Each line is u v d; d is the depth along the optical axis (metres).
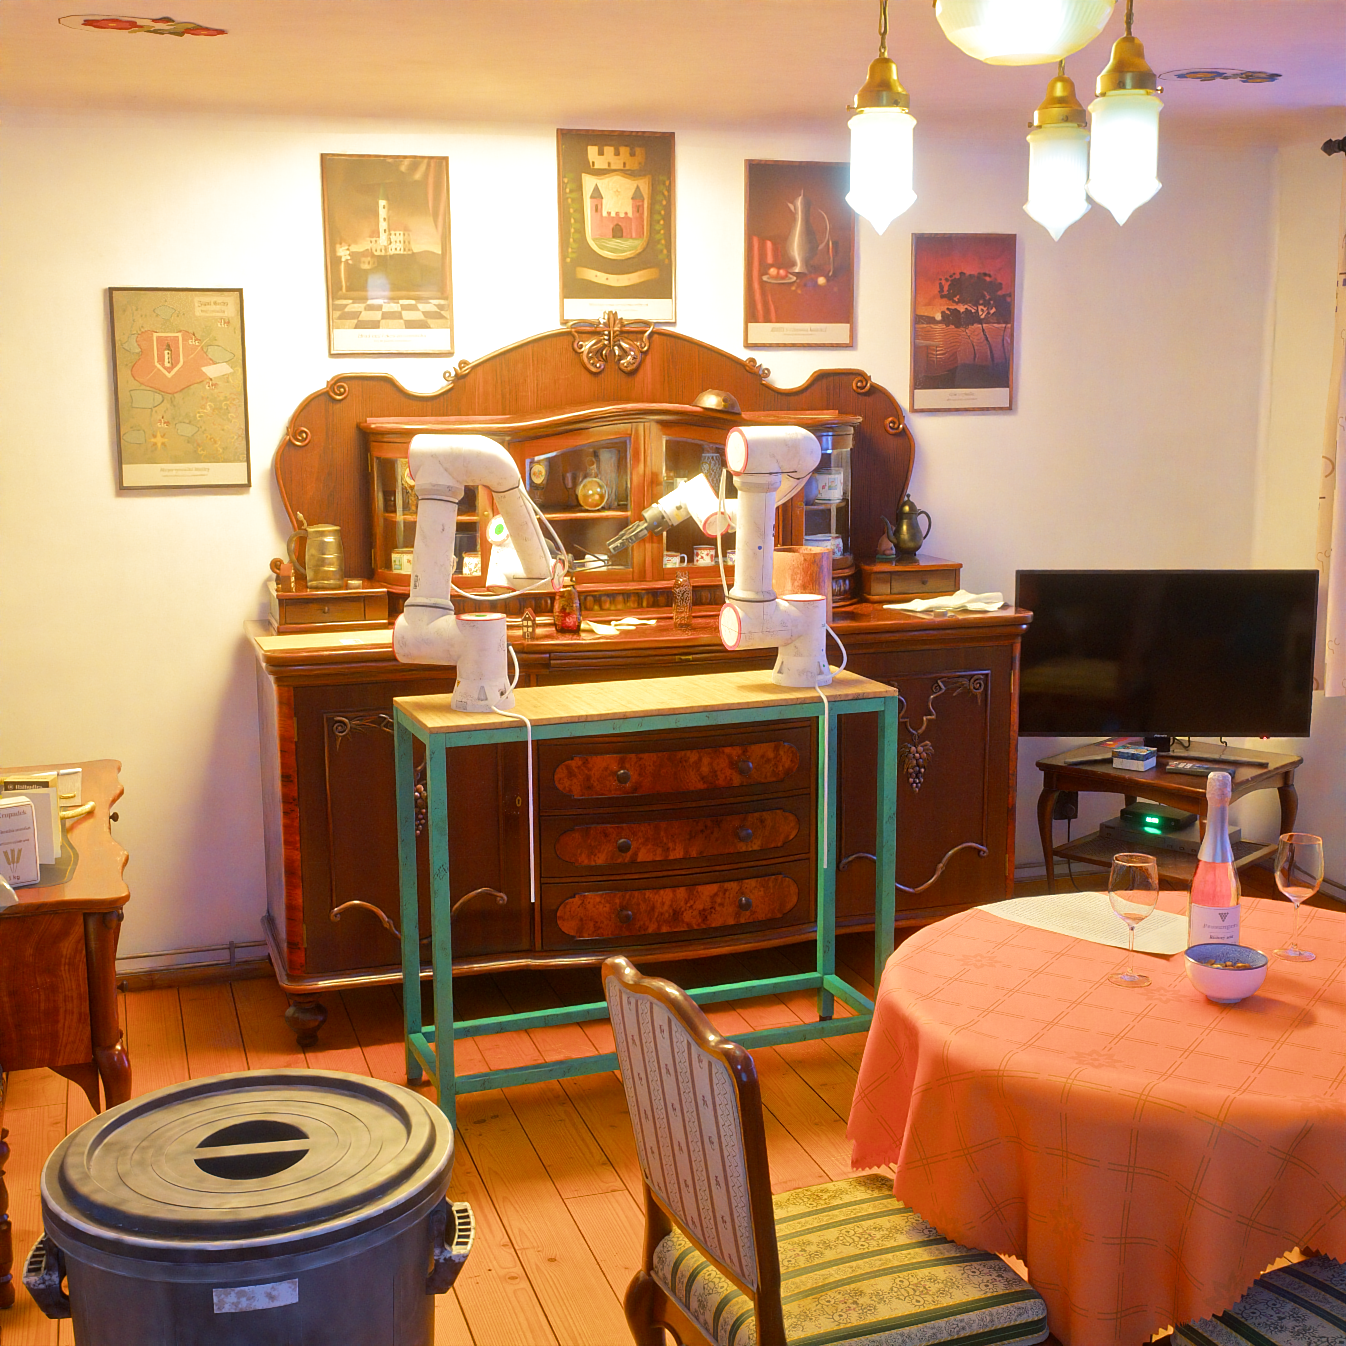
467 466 4.156
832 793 4.729
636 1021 2.592
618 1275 3.524
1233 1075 2.553
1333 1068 2.577
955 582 5.375
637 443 4.914
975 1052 2.634
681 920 4.854
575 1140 4.130
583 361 5.181
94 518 4.888
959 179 5.488
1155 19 3.763
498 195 5.073
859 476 5.515
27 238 4.722
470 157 5.031
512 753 4.699
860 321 5.468
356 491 5.058
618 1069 4.264
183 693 5.038
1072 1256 2.511
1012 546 5.751
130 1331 2.212
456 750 4.648
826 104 5.006
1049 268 5.628
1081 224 5.637
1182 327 5.805
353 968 4.672
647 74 4.462
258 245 4.899
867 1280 2.577
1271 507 5.952
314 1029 4.673
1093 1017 2.779
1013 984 2.925
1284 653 5.423
